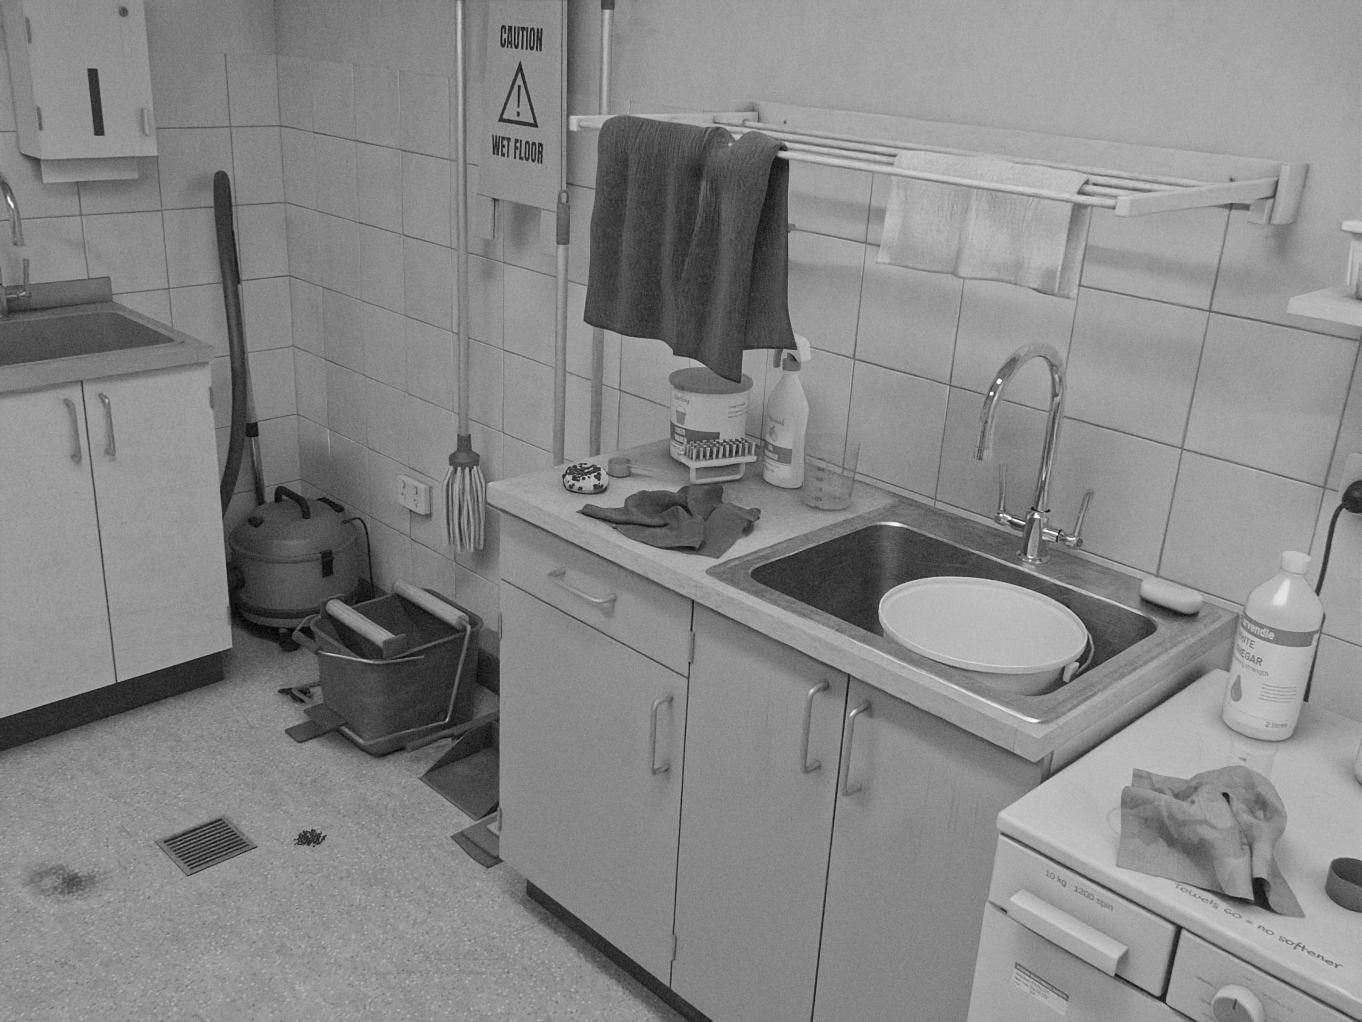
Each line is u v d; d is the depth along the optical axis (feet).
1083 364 6.559
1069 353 6.603
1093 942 4.613
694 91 8.030
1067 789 5.045
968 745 5.434
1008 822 4.848
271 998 7.663
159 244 11.205
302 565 11.289
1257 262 5.847
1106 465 6.590
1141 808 4.649
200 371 9.907
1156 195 4.837
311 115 11.245
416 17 9.879
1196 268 6.048
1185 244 6.060
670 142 6.240
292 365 12.421
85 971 7.798
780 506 7.285
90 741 10.115
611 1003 7.761
